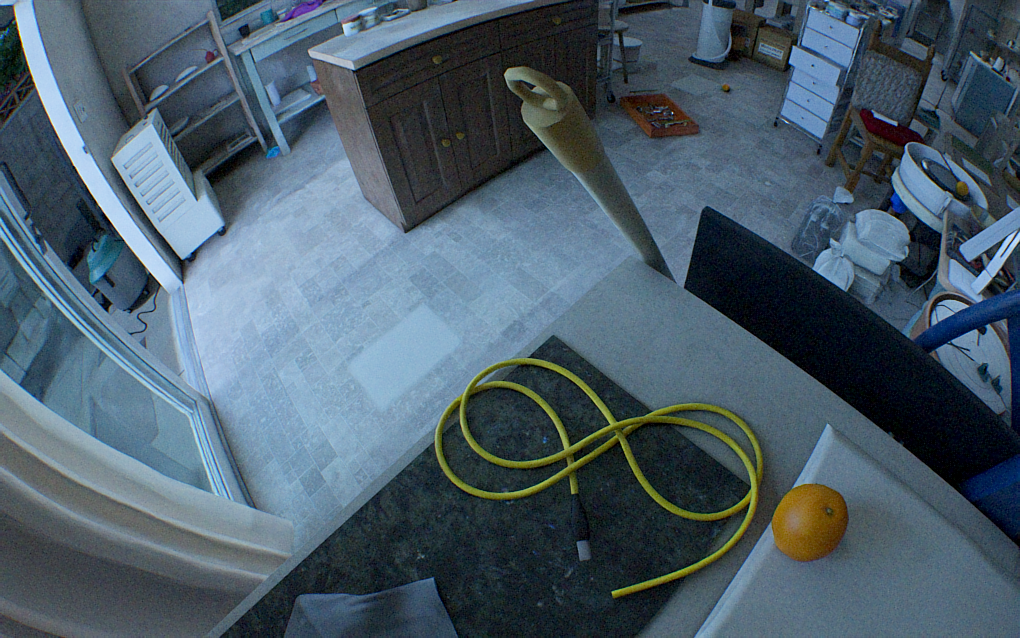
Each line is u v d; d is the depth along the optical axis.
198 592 0.406
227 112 2.124
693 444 0.316
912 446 0.359
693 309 0.396
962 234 1.119
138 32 1.104
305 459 1.147
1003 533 0.234
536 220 1.780
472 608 0.242
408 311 1.498
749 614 0.234
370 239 1.731
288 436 1.188
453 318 1.480
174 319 1.471
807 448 0.312
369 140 1.340
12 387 0.167
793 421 0.327
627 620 0.239
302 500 1.066
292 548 0.971
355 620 0.215
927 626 0.202
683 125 2.199
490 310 1.501
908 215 1.935
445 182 1.682
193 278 1.631
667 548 0.270
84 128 0.747
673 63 2.982
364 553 0.259
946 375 0.275
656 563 0.263
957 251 1.028
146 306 1.524
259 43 1.635
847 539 0.262
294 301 1.528
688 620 0.239
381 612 0.226
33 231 0.361
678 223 1.779
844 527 0.228
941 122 3.052
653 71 2.842
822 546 0.224
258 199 1.991
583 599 0.249
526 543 0.272
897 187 1.474
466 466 0.305
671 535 0.275
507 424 0.326
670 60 3.024
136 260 1.468
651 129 2.160
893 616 0.216
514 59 1.525
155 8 1.103
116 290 1.322
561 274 1.600
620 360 0.364
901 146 1.549
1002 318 0.252
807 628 0.224
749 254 0.377
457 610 0.241
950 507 0.264
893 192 1.603
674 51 3.186
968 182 1.361
